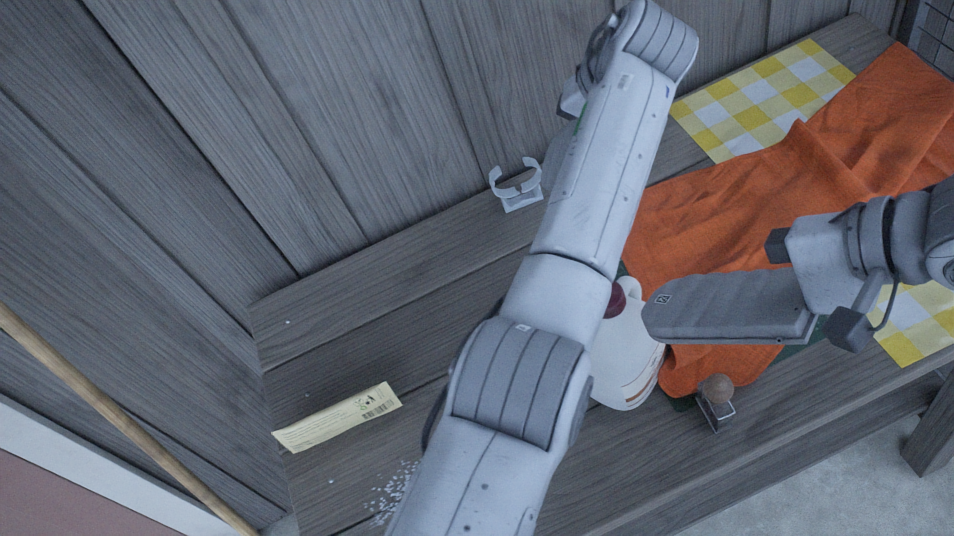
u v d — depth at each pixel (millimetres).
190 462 1431
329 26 879
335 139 1004
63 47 784
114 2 770
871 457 1527
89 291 1038
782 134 1058
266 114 927
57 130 848
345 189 1076
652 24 672
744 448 824
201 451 1430
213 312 1151
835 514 1484
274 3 834
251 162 980
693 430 850
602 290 605
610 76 669
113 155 898
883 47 1104
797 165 1016
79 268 1003
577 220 620
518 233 1079
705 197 1026
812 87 1094
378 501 899
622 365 803
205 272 1093
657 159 1092
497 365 539
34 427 1165
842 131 1033
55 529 1445
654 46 677
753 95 1114
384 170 1077
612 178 630
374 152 1046
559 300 586
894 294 531
